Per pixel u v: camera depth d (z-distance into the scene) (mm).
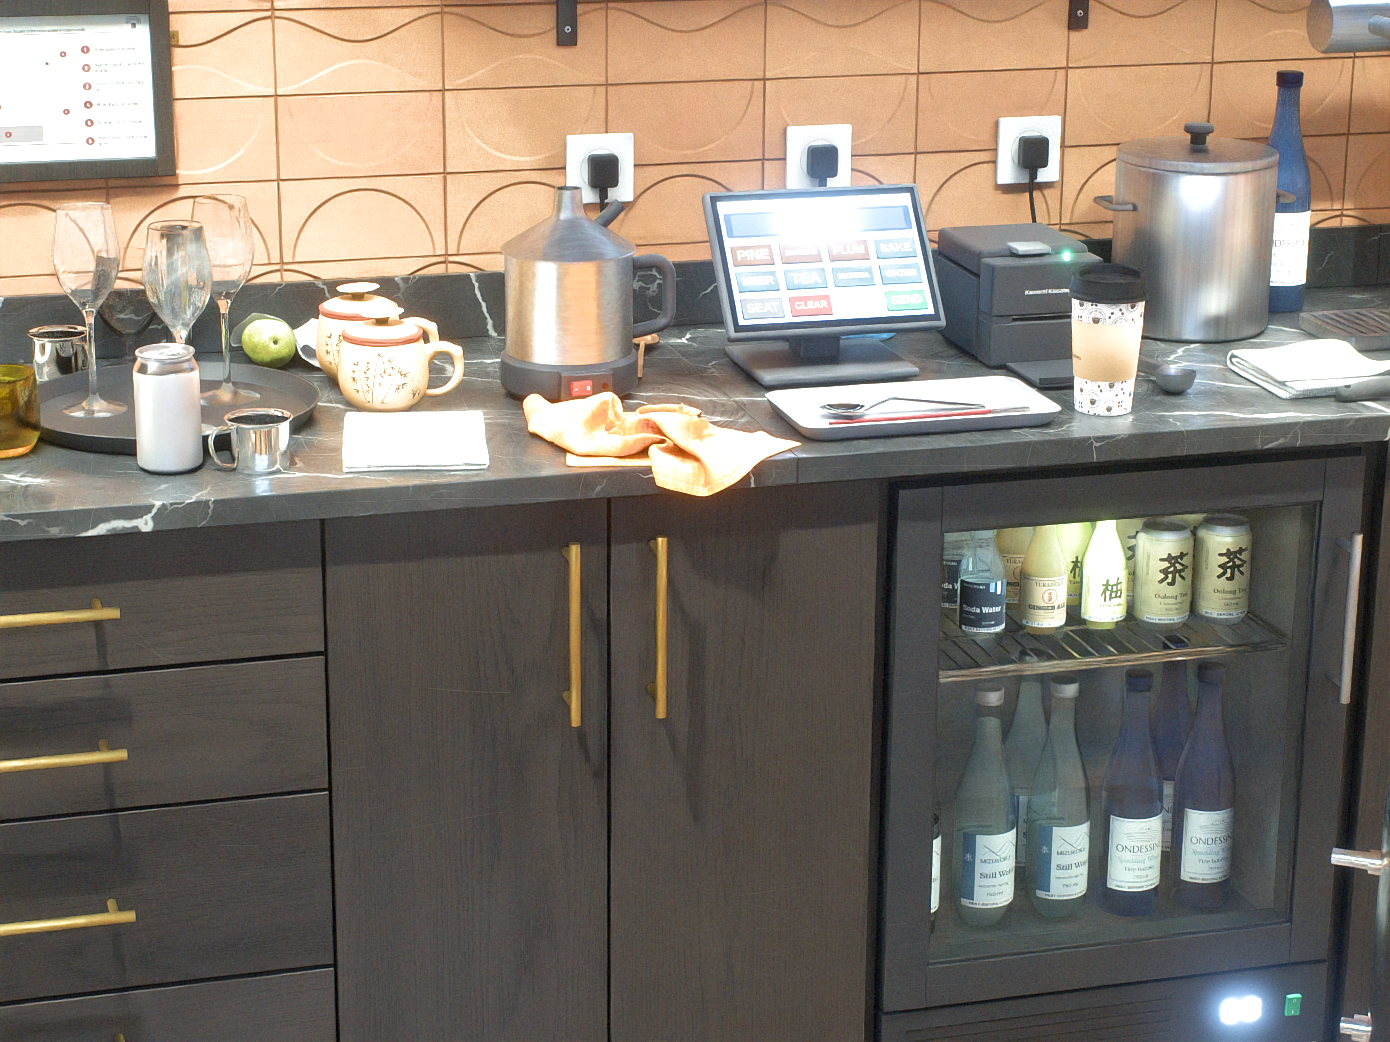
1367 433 3262
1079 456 3172
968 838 3467
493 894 3152
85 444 3071
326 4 3430
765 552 3125
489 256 3571
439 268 3558
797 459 3084
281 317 3505
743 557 3119
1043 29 3684
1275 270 3723
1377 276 3897
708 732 3167
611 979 3221
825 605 3162
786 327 3346
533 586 3063
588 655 3102
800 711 3190
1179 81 3755
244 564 2970
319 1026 3140
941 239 3560
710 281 3641
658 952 3227
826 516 3132
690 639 3130
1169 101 3759
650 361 3472
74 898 3022
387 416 3198
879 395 3292
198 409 3000
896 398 3222
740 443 3106
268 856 3068
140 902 3043
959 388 3319
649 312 3631
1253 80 3783
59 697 2957
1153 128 3764
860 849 3260
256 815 3051
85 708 2967
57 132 3378
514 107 3526
